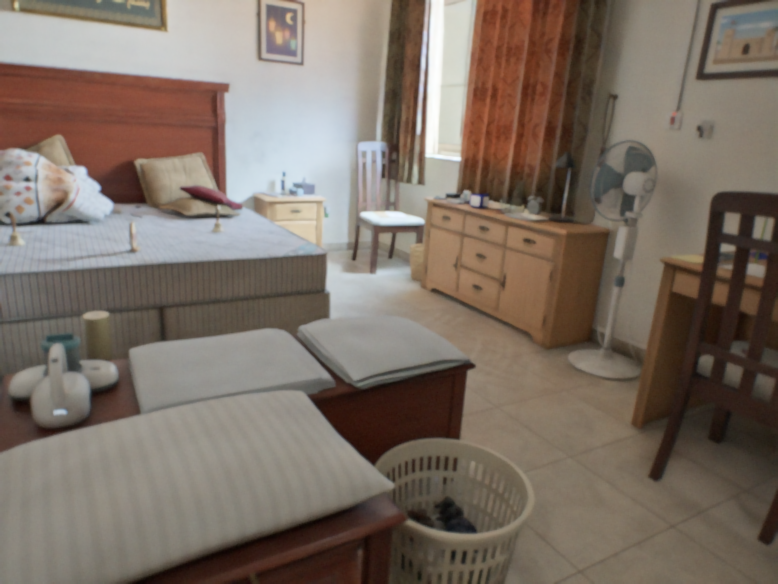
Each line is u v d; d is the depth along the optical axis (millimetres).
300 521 979
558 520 1766
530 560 1591
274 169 4874
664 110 2847
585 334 3332
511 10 3569
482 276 3653
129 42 4073
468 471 1623
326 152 5070
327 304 3113
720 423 2265
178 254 2770
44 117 3891
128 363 1627
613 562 1603
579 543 1671
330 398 1569
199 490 921
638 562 1609
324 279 3086
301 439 1086
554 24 3289
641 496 1913
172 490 910
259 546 957
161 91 4213
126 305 2591
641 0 2902
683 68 2725
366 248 5543
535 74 3448
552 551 1631
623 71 3031
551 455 2128
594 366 2918
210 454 997
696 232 2759
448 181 4508
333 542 985
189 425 1082
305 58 4740
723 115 2596
